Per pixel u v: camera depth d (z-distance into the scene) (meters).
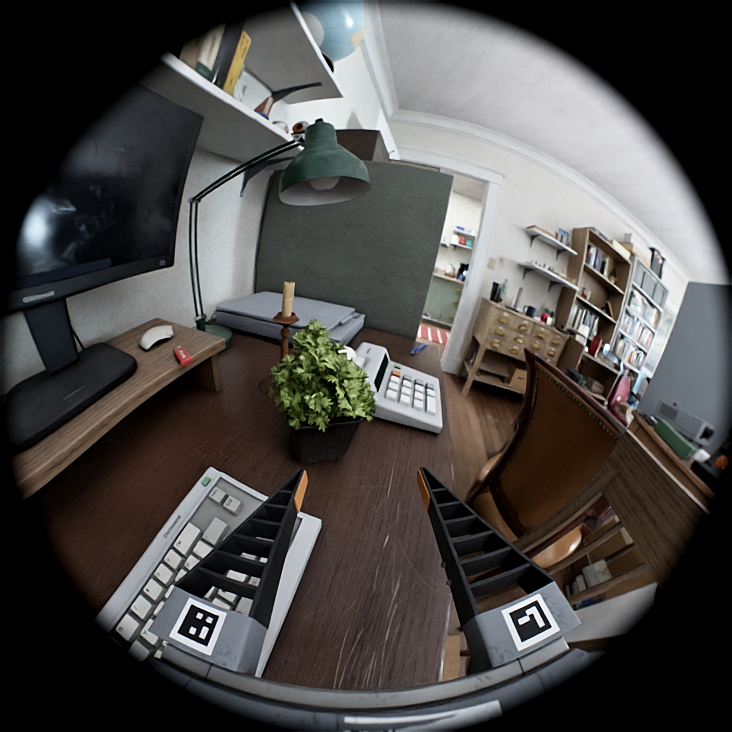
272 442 0.293
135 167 0.104
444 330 3.908
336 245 0.704
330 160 0.228
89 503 0.090
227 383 0.380
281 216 0.687
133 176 0.110
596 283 1.535
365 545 0.192
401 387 0.428
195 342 0.297
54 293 0.074
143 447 0.201
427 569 0.170
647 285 1.062
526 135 0.944
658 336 1.354
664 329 1.269
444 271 4.013
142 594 0.053
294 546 0.162
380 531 0.210
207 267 0.565
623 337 1.435
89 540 0.062
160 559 0.088
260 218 0.710
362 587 0.148
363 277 0.733
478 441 1.487
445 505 0.109
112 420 0.133
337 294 0.776
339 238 0.691
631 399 1.853
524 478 0.473
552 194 1.332
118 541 0.084
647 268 0.982
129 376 0.181
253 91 0.277
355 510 0.231
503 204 1.576
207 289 0.601
